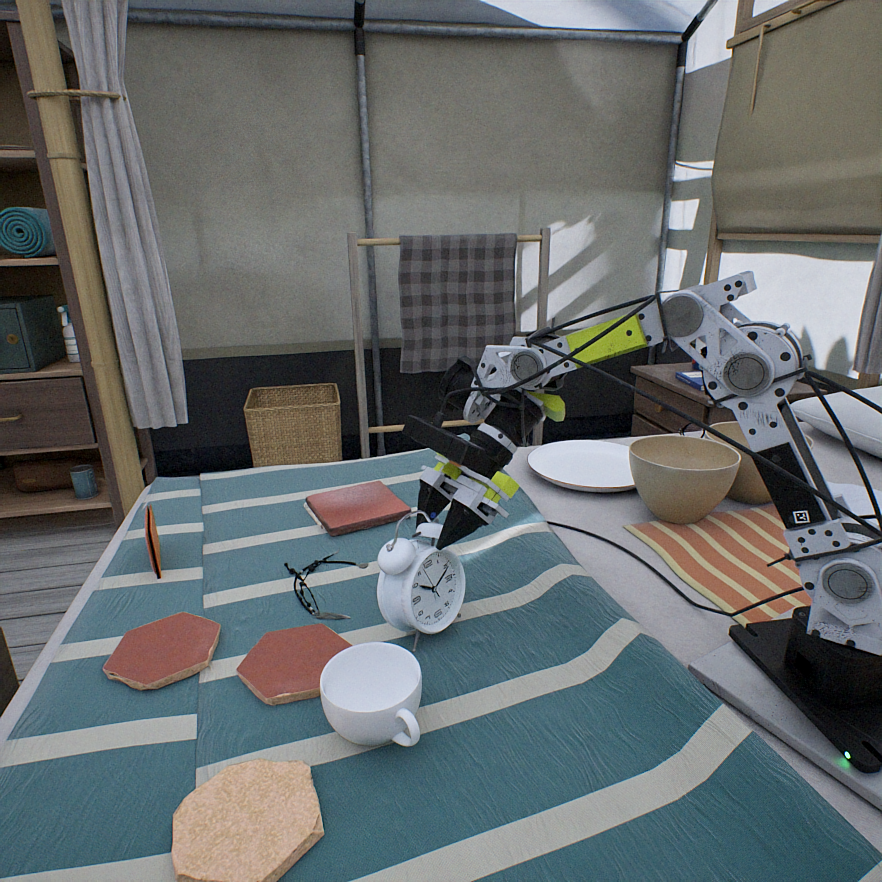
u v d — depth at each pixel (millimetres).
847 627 609
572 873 489
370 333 2757
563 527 1055
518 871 491
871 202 1740
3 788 574
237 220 2488
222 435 2766
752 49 2143
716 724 575
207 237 2483
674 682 629
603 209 2782
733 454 1052
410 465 1326
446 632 781
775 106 2036
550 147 2649
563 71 2563
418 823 532
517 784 567
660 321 619
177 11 2229
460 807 546
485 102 2536
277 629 792
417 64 2446
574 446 1393
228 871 482
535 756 597
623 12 2470
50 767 596
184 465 2787
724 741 561
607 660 699
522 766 586
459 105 2521
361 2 2206
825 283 2010
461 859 501
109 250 1178
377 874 491
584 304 2922
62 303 2390
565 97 2601
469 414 800
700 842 509
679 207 2770
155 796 564
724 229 2407
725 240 2484
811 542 601
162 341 1255
